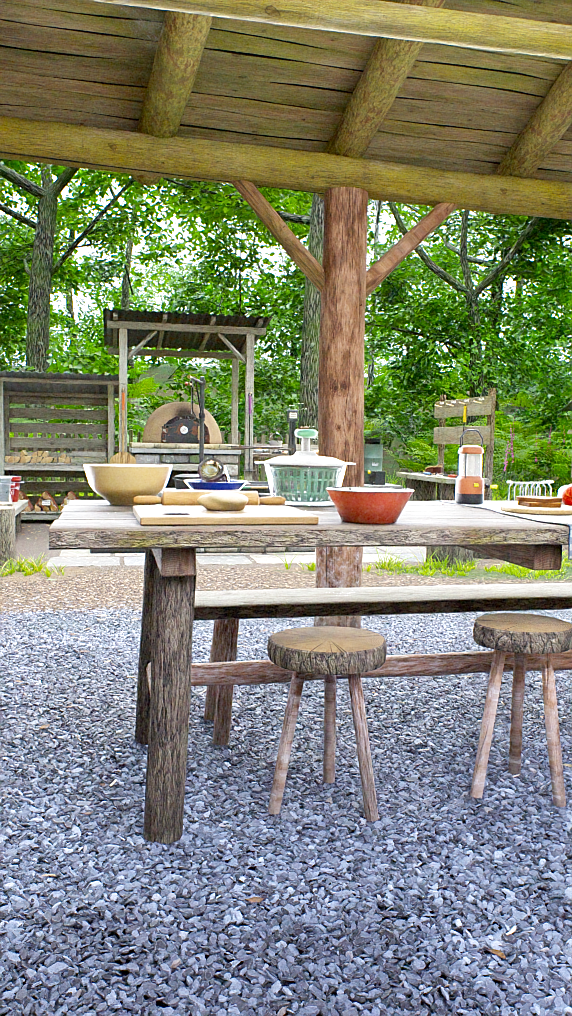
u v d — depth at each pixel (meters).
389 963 1.507
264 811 2.121
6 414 9.187
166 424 8.707
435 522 2.081
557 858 1.904
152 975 1.466
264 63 3.456
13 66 3.471
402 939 1.583
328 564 3.878
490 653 2.462
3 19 3.199
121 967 1.476
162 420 8.874
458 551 6.372
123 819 2.055
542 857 1.921
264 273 41.969
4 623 4.190
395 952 1.546
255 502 2.286
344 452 3.816
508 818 2.109
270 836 1.984
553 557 2.069
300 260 3.788
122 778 2.300
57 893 1.717
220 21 3.206
